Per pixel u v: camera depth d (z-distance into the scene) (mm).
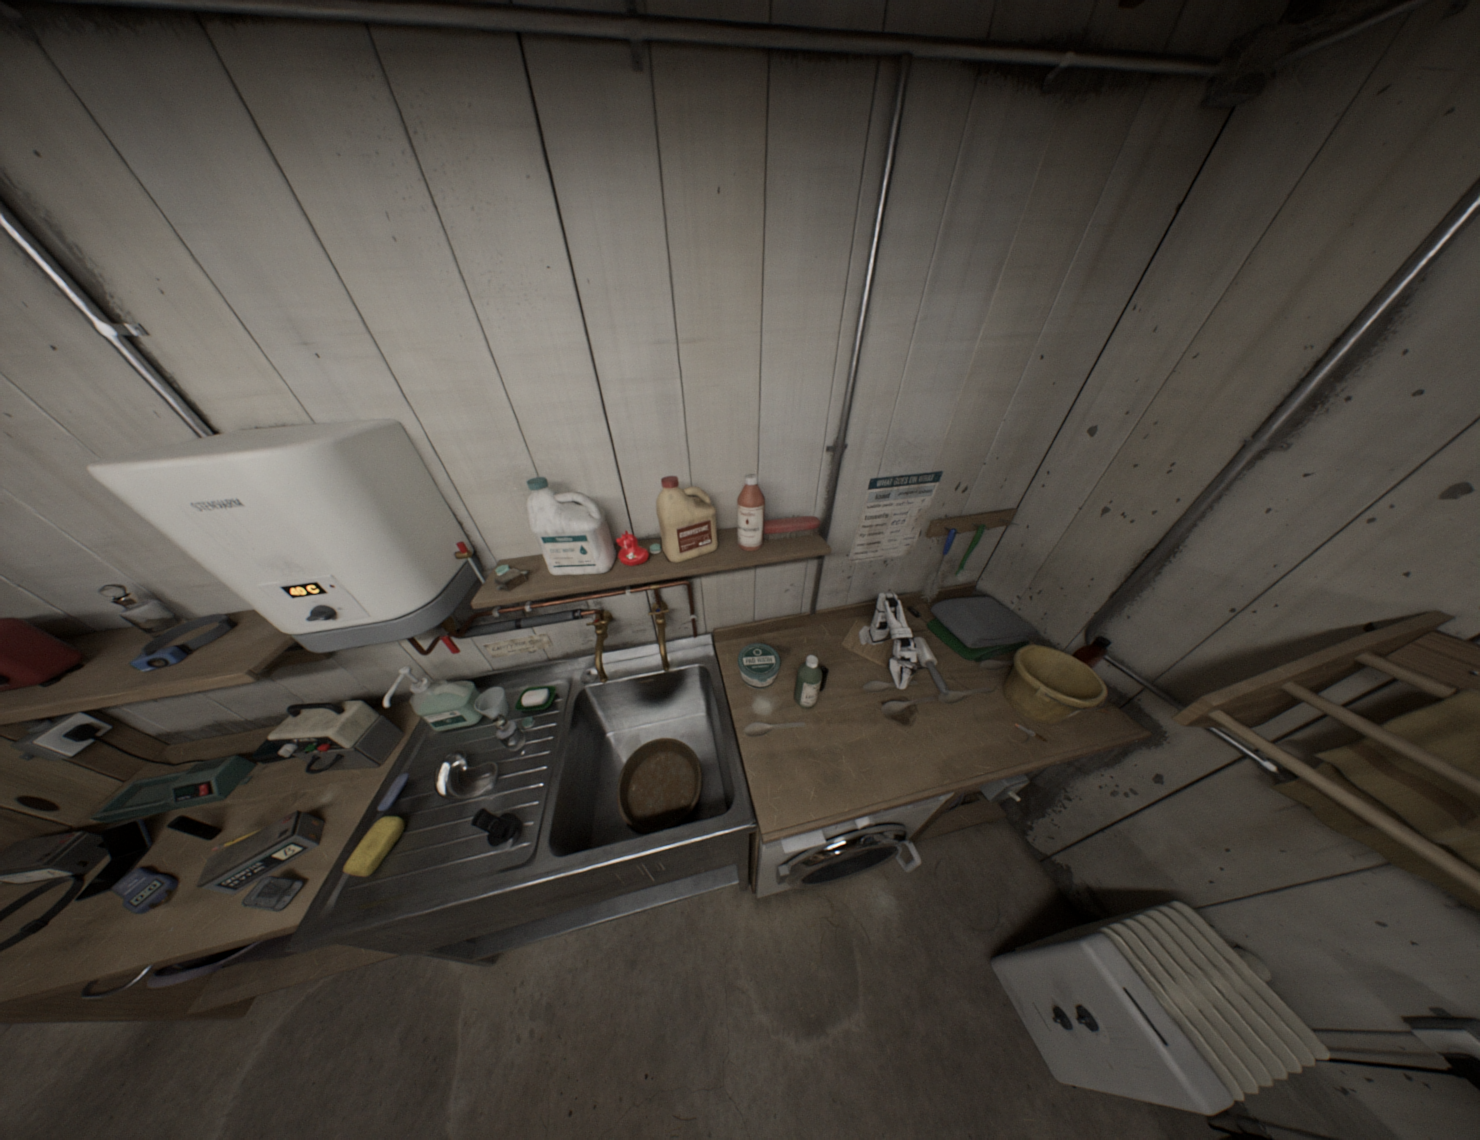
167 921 735
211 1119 986
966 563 1357
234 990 1054
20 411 595
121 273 531
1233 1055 679
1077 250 783
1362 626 636
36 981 671
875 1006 1094
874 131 605
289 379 641
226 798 939
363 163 516
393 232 562
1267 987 745
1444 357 539
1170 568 872
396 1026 1108
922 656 1152
